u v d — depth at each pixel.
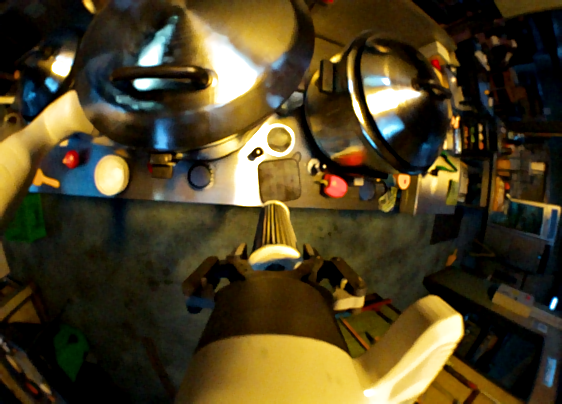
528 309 0.810
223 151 0.434
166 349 1.373
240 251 0.194
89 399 0.704
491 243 2.766
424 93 0.360
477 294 1.645
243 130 0.266
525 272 1.972
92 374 0.853
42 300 0.813
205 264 0.157
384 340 0.056
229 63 0.218
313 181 0.706
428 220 2.172
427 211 0.881
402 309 2.329
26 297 0.561
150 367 1.327
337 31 0.576
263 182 0.640
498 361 1.096
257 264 0.194
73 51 0.188
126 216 1.168
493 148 1.545
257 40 0.222
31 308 0.601
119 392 1.180
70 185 0.426
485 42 0.886
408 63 0.345
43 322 0.712
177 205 1.289
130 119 0.195
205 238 1.383
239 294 0.085
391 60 0.340
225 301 0.084
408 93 0.354
